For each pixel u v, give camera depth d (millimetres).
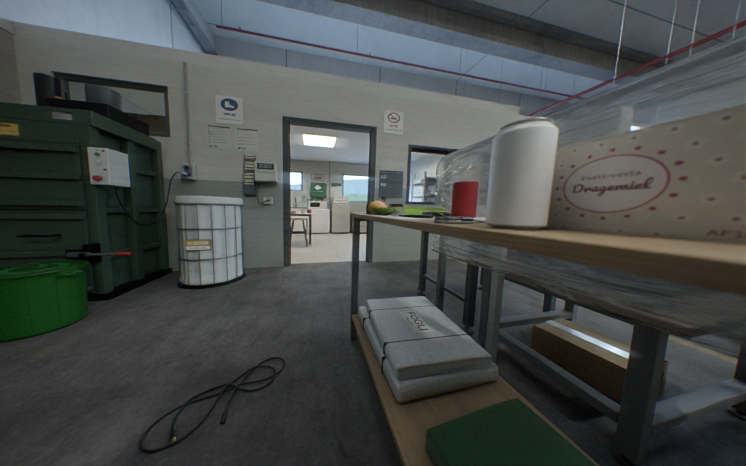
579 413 654
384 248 2522
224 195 2062
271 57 5152
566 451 387
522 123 221
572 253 145
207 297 1451
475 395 561
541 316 1021
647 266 113
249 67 2000
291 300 1425
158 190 1853
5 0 1569
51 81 1389
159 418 612
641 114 6383
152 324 1108
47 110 1219
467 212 637
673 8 4012
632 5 3968
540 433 418
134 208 1594
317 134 3638
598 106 7350
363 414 640
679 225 167
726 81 4974
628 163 194
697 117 160
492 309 804
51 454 524
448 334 685
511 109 2743
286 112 2116
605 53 5000
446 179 1032
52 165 1240
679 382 782
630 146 193
